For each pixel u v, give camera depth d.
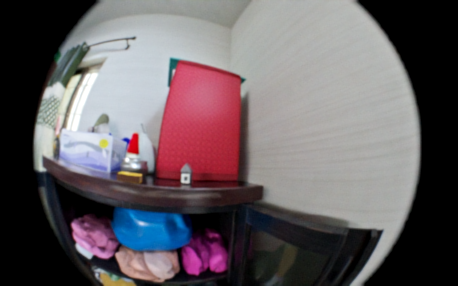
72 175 0.096
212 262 0.276
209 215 0.630
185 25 0.746
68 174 0.088
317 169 0.237
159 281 0.163
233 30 0.926
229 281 0.236
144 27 0.556
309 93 0.266
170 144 0.322
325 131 0.225
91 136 0.184
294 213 0.270
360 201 0.116
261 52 0.478
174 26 0.694
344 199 0.154
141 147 0.330
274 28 0.371
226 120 0.406
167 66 0.649
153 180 0.250
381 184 0.077
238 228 0.269
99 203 0.350
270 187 0.378
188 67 0.371
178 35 0.705
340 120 0.187
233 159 0.397
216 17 0.828
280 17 0.316
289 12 0.256
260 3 0.448
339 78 0.173
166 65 0.646
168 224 0.278
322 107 0.232
